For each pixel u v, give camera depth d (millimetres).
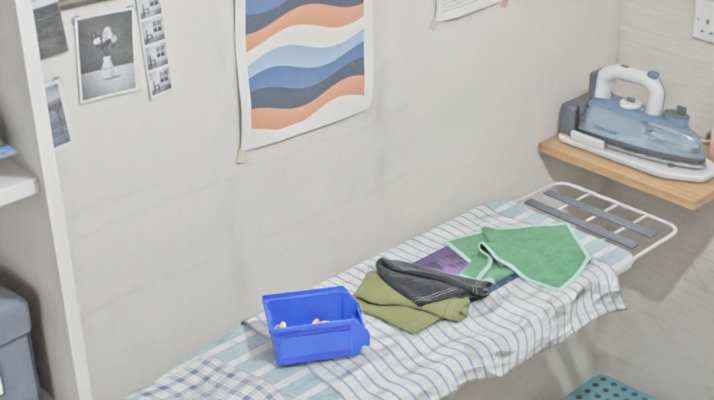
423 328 2046
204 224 2039
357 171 2257
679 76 2618
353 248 2320
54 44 1727
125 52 1814
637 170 2488
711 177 2439
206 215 2036
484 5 2336
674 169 2453
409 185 2373
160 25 1842
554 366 2977
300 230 2204
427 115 2341
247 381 1932
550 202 2730
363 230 2323
